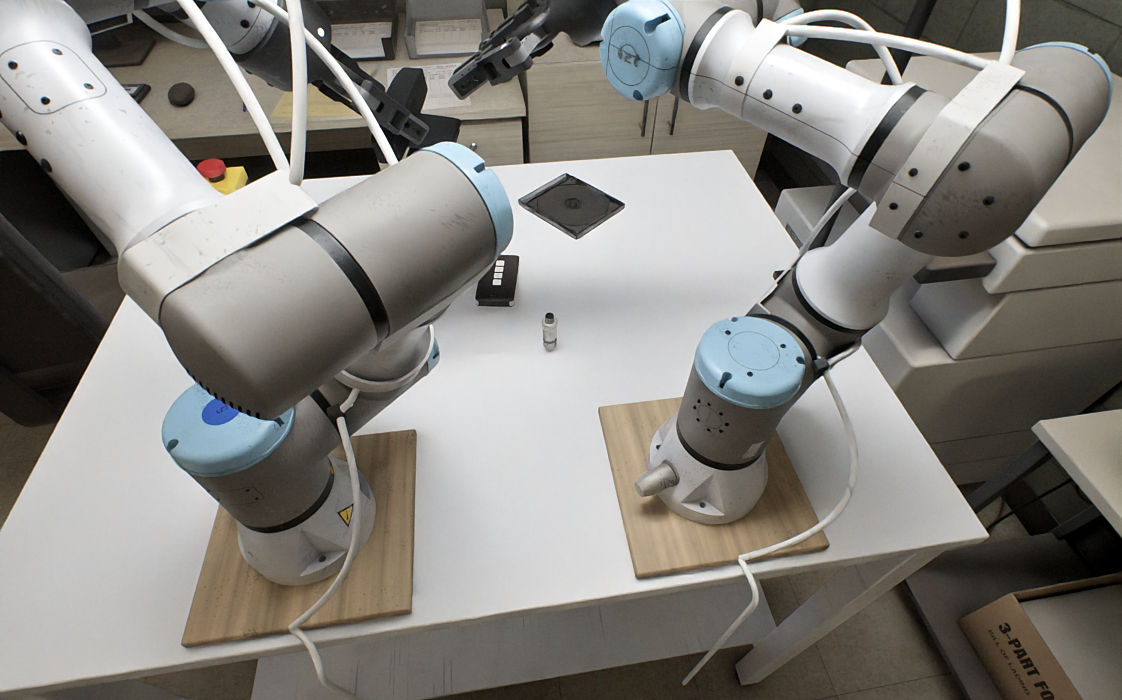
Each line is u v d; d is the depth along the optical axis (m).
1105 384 1.189
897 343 1.042
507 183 1.014
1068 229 0.790
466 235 0.295
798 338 0.491
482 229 0.302
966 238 0.296
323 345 0.250
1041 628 1.083
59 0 0.250
